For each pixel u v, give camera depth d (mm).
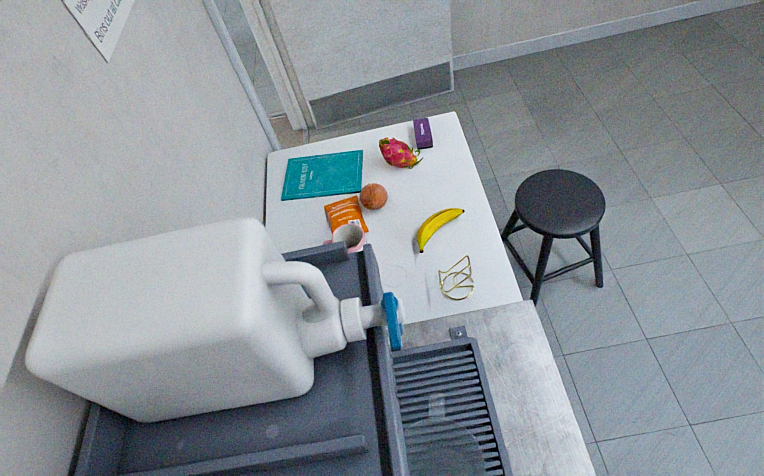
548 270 1892
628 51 2607
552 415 741
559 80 2566
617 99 2398
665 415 1503
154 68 873
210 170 1042
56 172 564
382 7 2196
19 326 468
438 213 1182
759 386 1501
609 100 2404
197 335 376
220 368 421
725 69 2385
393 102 2635
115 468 504
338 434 488
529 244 1981
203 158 1016
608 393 1575
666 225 1914
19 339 464
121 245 444
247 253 413
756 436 1422
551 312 1784
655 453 1445
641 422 1504
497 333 839
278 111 2860
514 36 2662
